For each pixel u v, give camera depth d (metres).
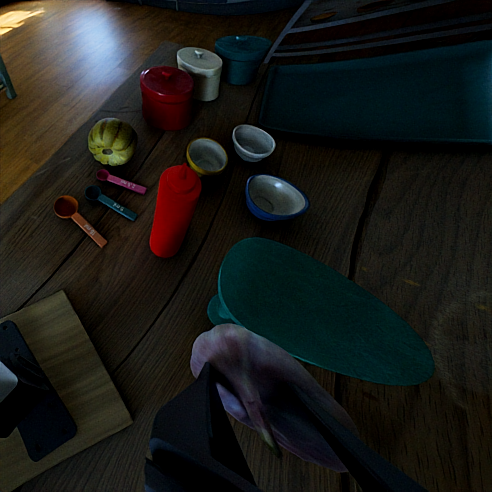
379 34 1.291
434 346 0.234
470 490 0.198
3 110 2.238
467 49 0.419
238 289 0.186
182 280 0.346
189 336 0.286
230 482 0.072
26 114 2.102
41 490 0.235
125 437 0.240
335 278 0.171
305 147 0.385
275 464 0.210
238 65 0.512
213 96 0.540
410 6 1.026
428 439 0.209
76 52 2.545
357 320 0.157
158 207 0.316
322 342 0.154
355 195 0.319
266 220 0.318
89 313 0.369
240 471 0.092
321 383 0.228
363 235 0.290
